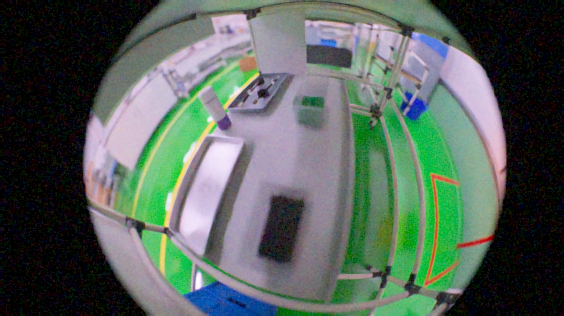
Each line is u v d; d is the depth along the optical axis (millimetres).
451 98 564
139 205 667
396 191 485
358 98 1186
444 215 476
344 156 375
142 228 134
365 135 918
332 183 337
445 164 705
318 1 223
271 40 483
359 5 168
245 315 216
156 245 483
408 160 780
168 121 1440
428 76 786
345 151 384
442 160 734
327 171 355
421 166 739
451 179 608
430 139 880
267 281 217
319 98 477
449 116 716
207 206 316
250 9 273
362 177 752
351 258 522
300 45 499
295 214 285
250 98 570
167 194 755
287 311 364
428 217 526
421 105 914
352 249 548
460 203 439
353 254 532
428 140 874
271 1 212
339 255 238
